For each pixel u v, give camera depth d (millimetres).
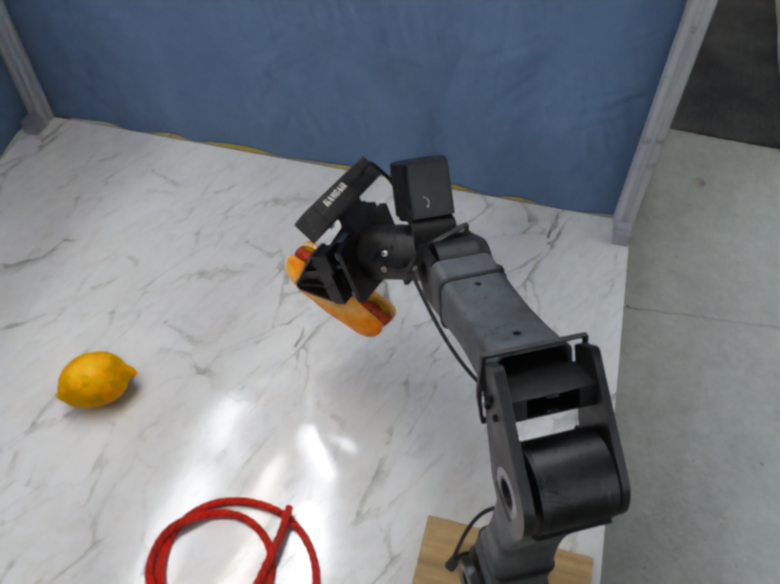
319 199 775
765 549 1612
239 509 910
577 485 484
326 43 1117
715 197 2307
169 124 1348
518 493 480
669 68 961
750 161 2413
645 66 1006
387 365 1042
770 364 1915
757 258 2146
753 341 1961
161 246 1187
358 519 901
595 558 871
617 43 988
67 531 893
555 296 1120
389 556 873
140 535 889
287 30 1116
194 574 860
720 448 1765
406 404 1002
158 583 835
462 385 1021
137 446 964
